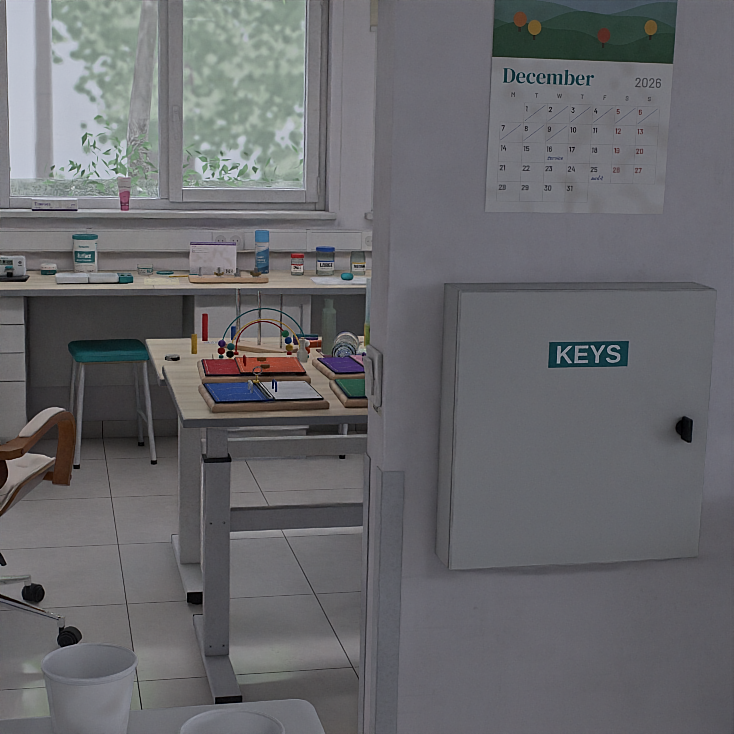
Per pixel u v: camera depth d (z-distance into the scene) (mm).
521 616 2317
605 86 2176
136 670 3893
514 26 2127
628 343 2170
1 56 6179
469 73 2128
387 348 2181
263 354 4496
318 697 3748
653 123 2205
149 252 6395
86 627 4196
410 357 2191
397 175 2133
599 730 2389
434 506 2247
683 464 2230
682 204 2242
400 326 2178
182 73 6375
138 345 6089
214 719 967
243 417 3452
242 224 6463
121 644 4074
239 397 3554
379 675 2278
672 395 2203
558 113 2167
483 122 2147
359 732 2410
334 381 3808
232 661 3972
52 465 4129
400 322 2177
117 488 5674
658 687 2398
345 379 3813
